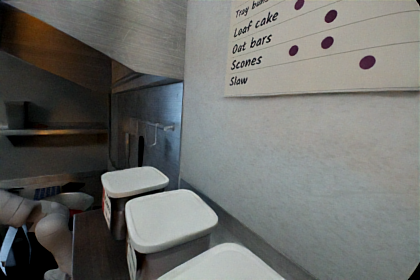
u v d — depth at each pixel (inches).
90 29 13.15
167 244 6.98
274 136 9.89
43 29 38.94
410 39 5.51
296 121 8.88
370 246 6.65
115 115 54.54
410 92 5.73
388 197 6.25
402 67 5.74
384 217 6.33
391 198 6.18
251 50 10.84
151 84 23.25
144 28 15.29
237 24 11.74
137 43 15.15
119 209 11.30
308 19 8.14
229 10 12.61
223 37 13.18
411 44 5.50
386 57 6.06
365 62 6.55
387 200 6.27
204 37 15.16
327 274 7.89
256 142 10.91
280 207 9.71
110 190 10.74
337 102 7.46
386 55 6.06
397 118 6.03
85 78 44.89
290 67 8.88
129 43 14.79
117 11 13.96
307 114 8.45
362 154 6.84
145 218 8.39
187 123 17.91
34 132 51.02
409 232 5.74
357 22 6.69
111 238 11.54
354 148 7.04
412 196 5.73
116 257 10.13
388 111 6.21
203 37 15.28
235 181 12.48
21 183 58.13
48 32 39.53
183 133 18.66
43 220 17.21
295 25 8.63
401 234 5.93
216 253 6.61
